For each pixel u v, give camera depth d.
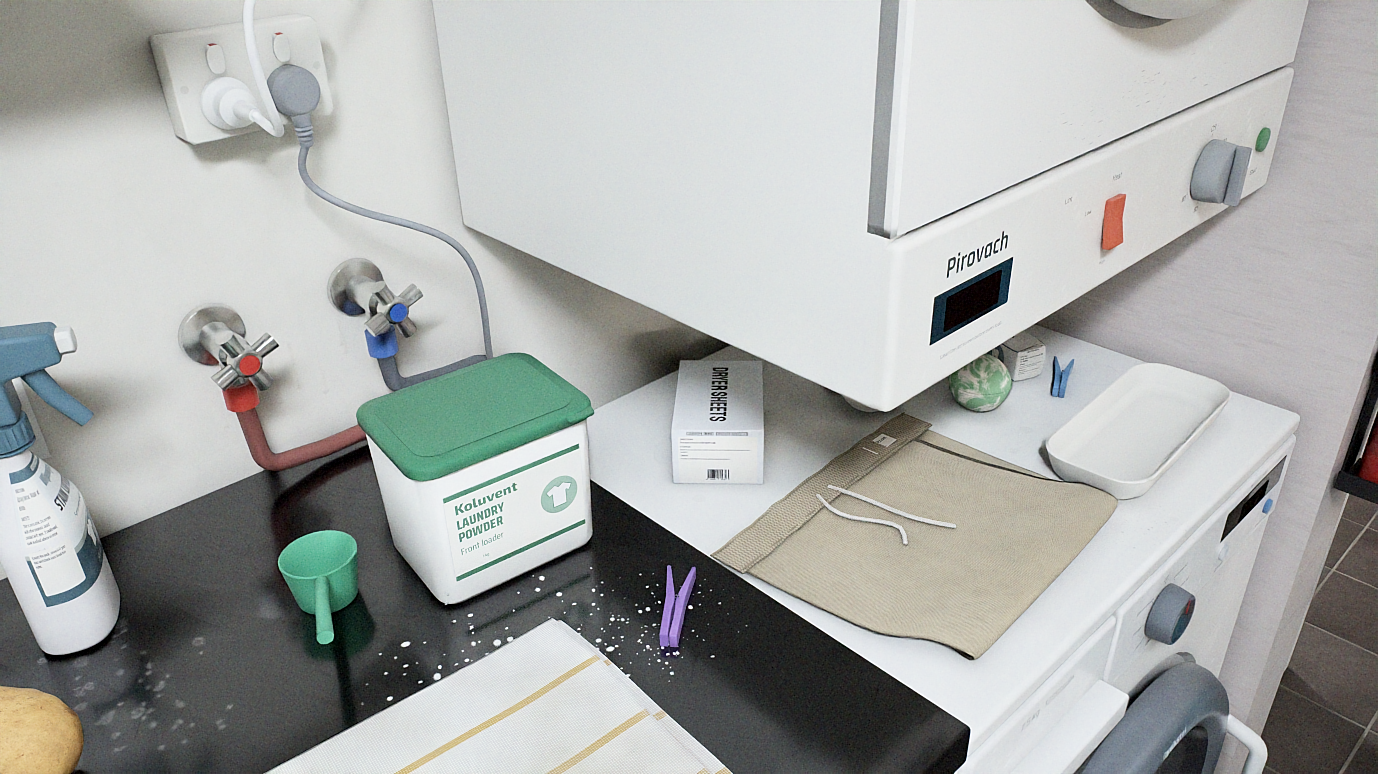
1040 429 1.027
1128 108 0.732
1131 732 0.919
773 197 0.644
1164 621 0.874
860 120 0.572
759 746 0.630
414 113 0.902
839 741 0.632
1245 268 1.049
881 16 0.538
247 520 0.851
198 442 0.870
